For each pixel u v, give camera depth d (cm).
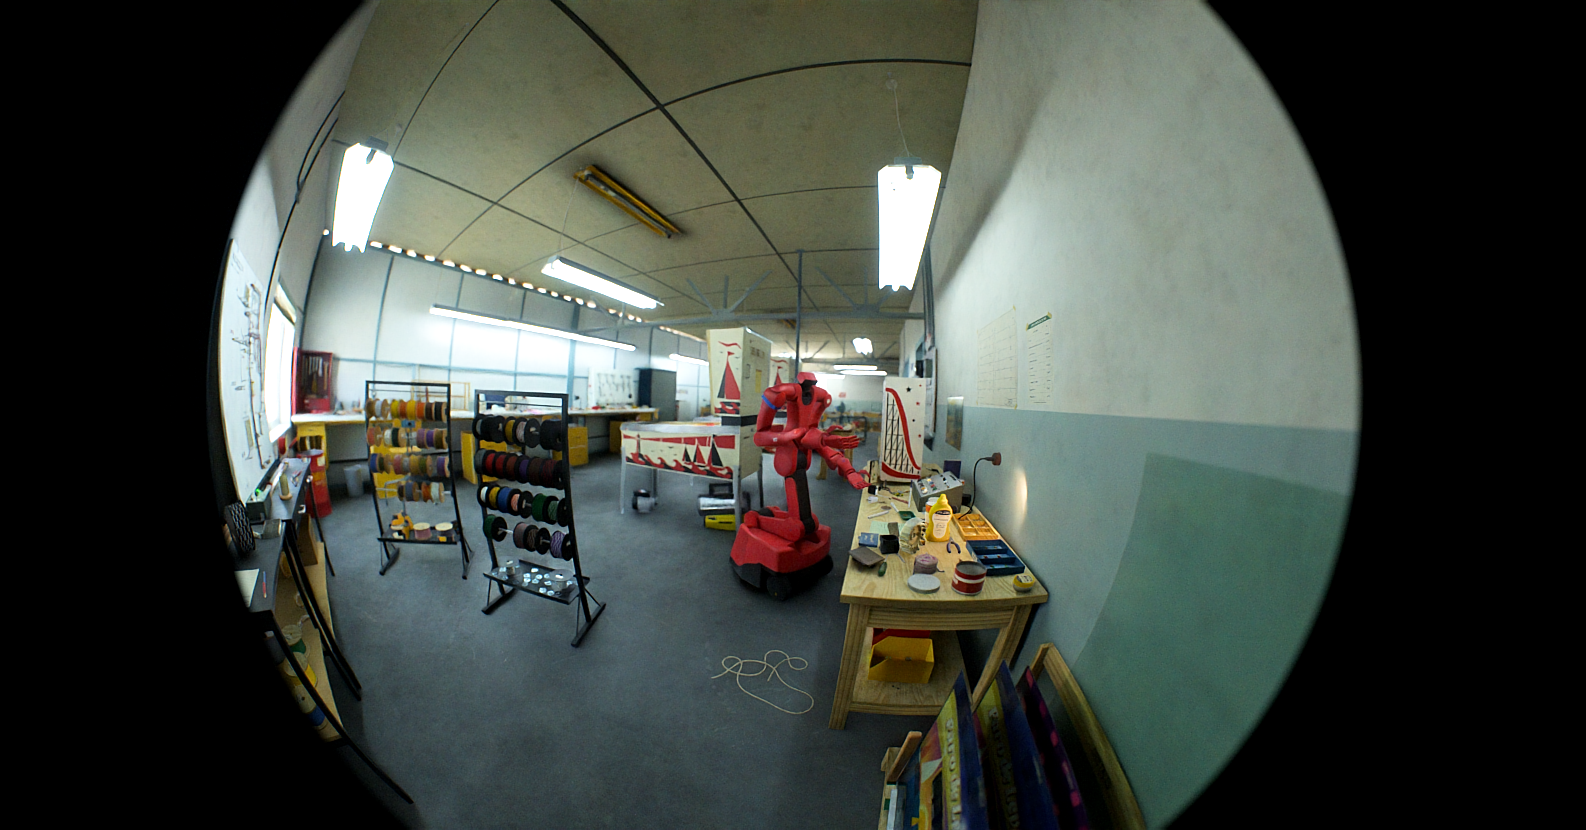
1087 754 17.0
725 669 116.9
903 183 121.0
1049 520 76.4
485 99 83.5
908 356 588.9
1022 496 99.3
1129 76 16.9
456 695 46.4
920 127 149.3
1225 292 16.0
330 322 109.4
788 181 226.5
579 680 88.8
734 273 440.4
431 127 76.9
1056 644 51.9
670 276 446.8
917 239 171.0
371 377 179.1
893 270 225.2
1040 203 76.7
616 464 517.1
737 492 270.5
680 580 195.0
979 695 69.1
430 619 76.2
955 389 223.9
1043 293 86.5
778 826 38.1
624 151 174.9
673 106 139.5
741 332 264.0
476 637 84.8
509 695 63.2
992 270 135.5
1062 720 32.8
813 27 87.0
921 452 196.3
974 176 137.6
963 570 83.0
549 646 102.9
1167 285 30.5
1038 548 79.4
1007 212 105.9
